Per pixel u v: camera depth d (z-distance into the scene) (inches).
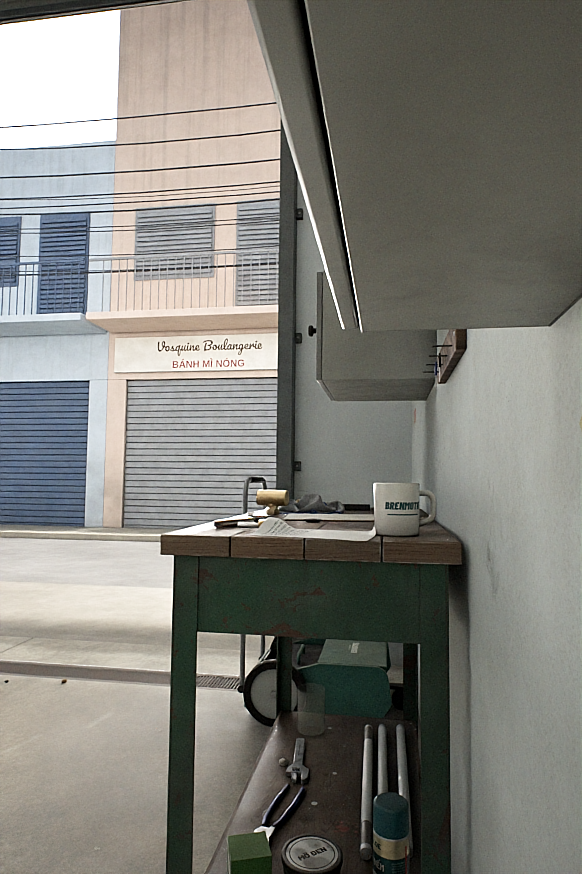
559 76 6.79
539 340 19.06
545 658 18.37
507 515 24.14
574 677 15.53
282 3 5.88
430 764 34.87
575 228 10.86
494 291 14.53
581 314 14.95
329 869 39.71
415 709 72.52
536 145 8.19
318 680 86.66
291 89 7.18
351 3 5.78
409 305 15.76
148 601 172.26
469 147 8.26
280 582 37.27
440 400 54.24
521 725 21.66
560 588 16.77
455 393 42.38
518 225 10.76
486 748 29.30
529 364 20.40
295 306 122.67
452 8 5.83
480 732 31.18
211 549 37.35
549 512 17.90
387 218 10.53
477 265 12.78
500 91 7.06
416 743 66.05
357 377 59.02
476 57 6.50
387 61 6.58
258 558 37.61
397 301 15.42
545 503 18.35
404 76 6.82
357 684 85.70
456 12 5.88
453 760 43.89
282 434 117.60
